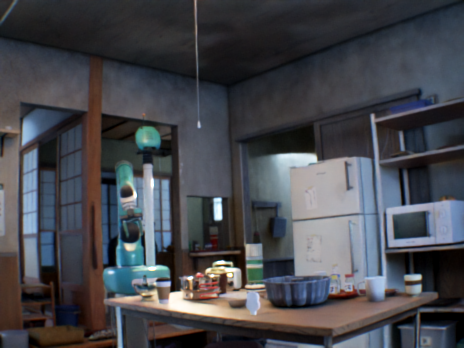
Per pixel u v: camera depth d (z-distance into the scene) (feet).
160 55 13.305
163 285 6.474
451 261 10.087
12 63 11.212
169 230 24.892
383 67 11.810
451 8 10.367
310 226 10.602
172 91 14.634
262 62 14.238
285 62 14.294
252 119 15.295
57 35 11.408
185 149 14.665
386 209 9.902
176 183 14.483
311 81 13.590
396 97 11.294
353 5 10.643
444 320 9.518
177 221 14.319
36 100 11.574
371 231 9.887
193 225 25.743
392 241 9.725
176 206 14.405
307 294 5.426
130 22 11.109
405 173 10.914
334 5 10.656
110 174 26.108
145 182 9.007
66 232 13.350
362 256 9.543
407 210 9.520
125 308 6.960
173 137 14.768
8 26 10.560
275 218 16.574
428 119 10.039
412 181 10.924
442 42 10.556
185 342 13.386
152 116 13.999
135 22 11.132
